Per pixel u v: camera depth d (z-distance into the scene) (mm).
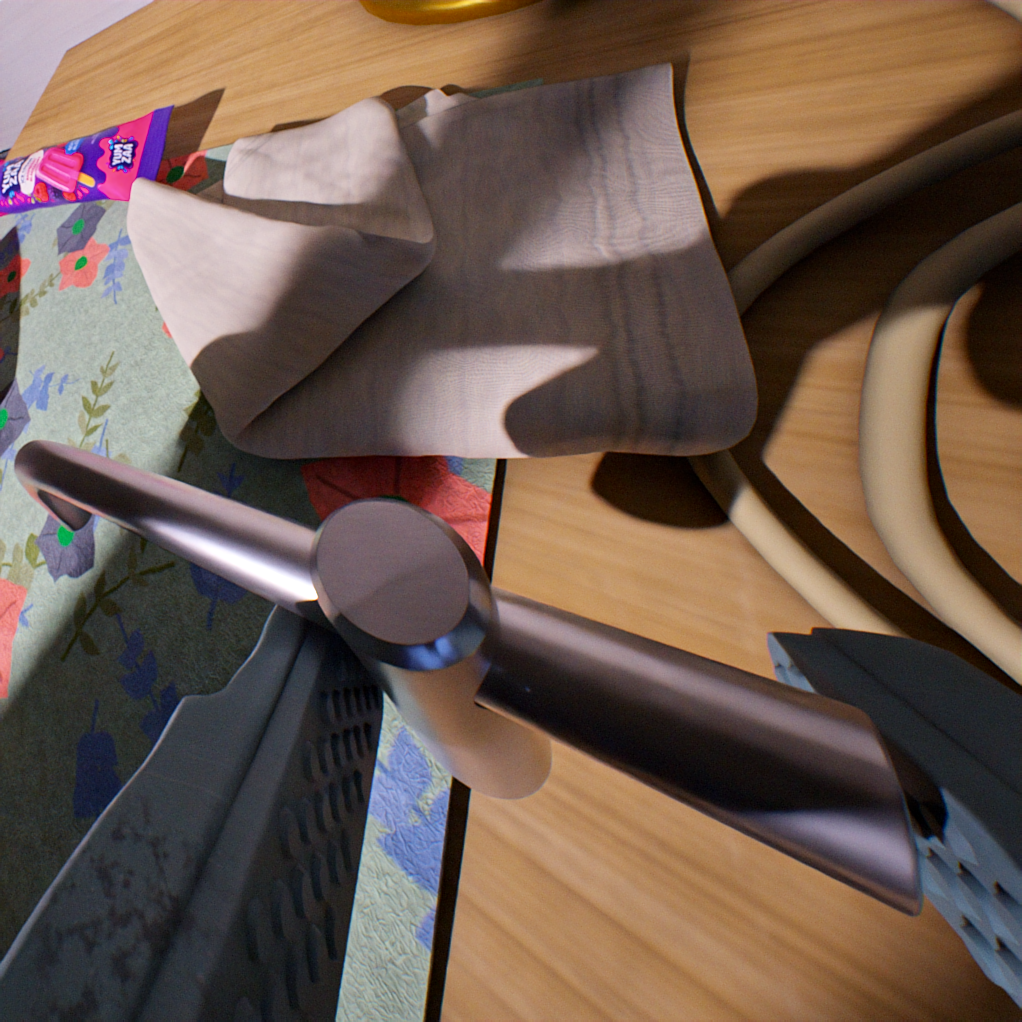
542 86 138
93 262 266
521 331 112
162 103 312
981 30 97
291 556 63
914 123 96
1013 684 66
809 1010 64
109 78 394
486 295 122
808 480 84
